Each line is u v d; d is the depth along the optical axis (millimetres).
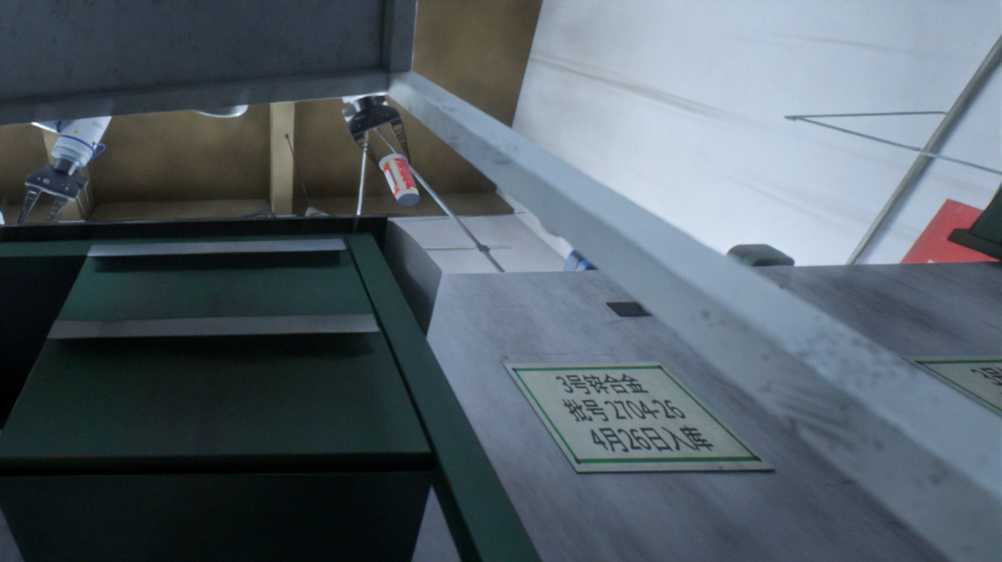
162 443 357
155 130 6562
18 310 696
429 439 355
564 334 959
